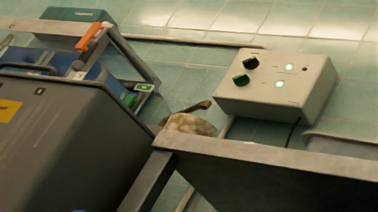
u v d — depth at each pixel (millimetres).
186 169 1368
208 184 1405
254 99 1939
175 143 1299
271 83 1955
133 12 2501
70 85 1278
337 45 2110
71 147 1210
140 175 1293
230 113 2051
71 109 1239
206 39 2301
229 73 2027
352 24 2143
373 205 1215
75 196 1239
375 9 2152
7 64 1411
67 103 1252
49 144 1203
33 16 2670
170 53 2313
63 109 1245
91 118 1238
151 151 1395
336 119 1946
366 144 1236
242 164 1246
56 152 1191
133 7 2518
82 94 1254
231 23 2311
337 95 1995
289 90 1919
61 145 1198
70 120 1223
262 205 1411
